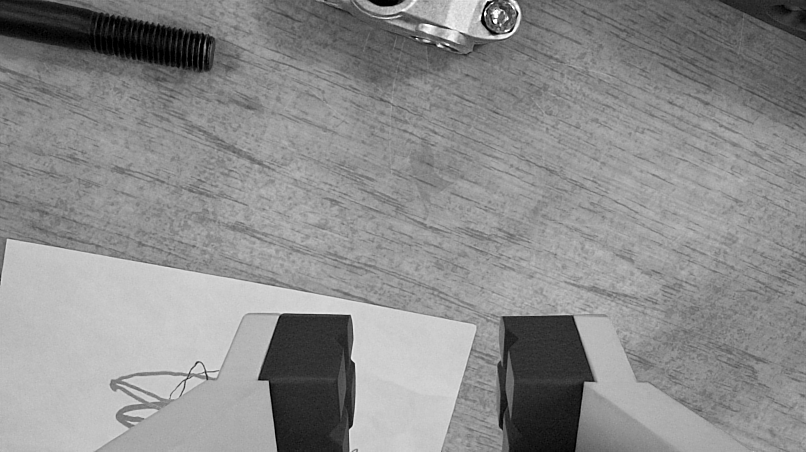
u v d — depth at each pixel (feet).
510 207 1.096
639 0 1.057
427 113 1.048
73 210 1.008
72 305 1.034
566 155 1.091
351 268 1.082
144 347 1.061
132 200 1.017
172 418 0.254
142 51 0.927
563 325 0.311
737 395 1.224
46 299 1.027
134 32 0.923
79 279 1.028
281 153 1.031
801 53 1.109
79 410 1.068
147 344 1.061
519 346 0.297
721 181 1.136
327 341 0.301
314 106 1.024
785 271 1.186
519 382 0.278
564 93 1.071
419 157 1.061
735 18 1.083
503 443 0.314
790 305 1.201
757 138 1.129
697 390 1.210
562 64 1.061
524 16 1.038
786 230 1.170
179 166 1.016
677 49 1.080
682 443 0.241
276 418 0.287
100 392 1.066
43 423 1.065
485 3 0.927
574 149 1.091
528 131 1.075
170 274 1.044
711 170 1.129
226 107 1.008
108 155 0.999
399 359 1.122
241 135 1.018
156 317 1.055
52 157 0.990
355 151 1.046
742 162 1.134
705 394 1.214
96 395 1.067
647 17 1.064
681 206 1.135
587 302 1.148
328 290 1.084
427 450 1.162
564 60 1.060
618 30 1.062
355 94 1.028
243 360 0.288
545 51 1.053
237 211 1.040
